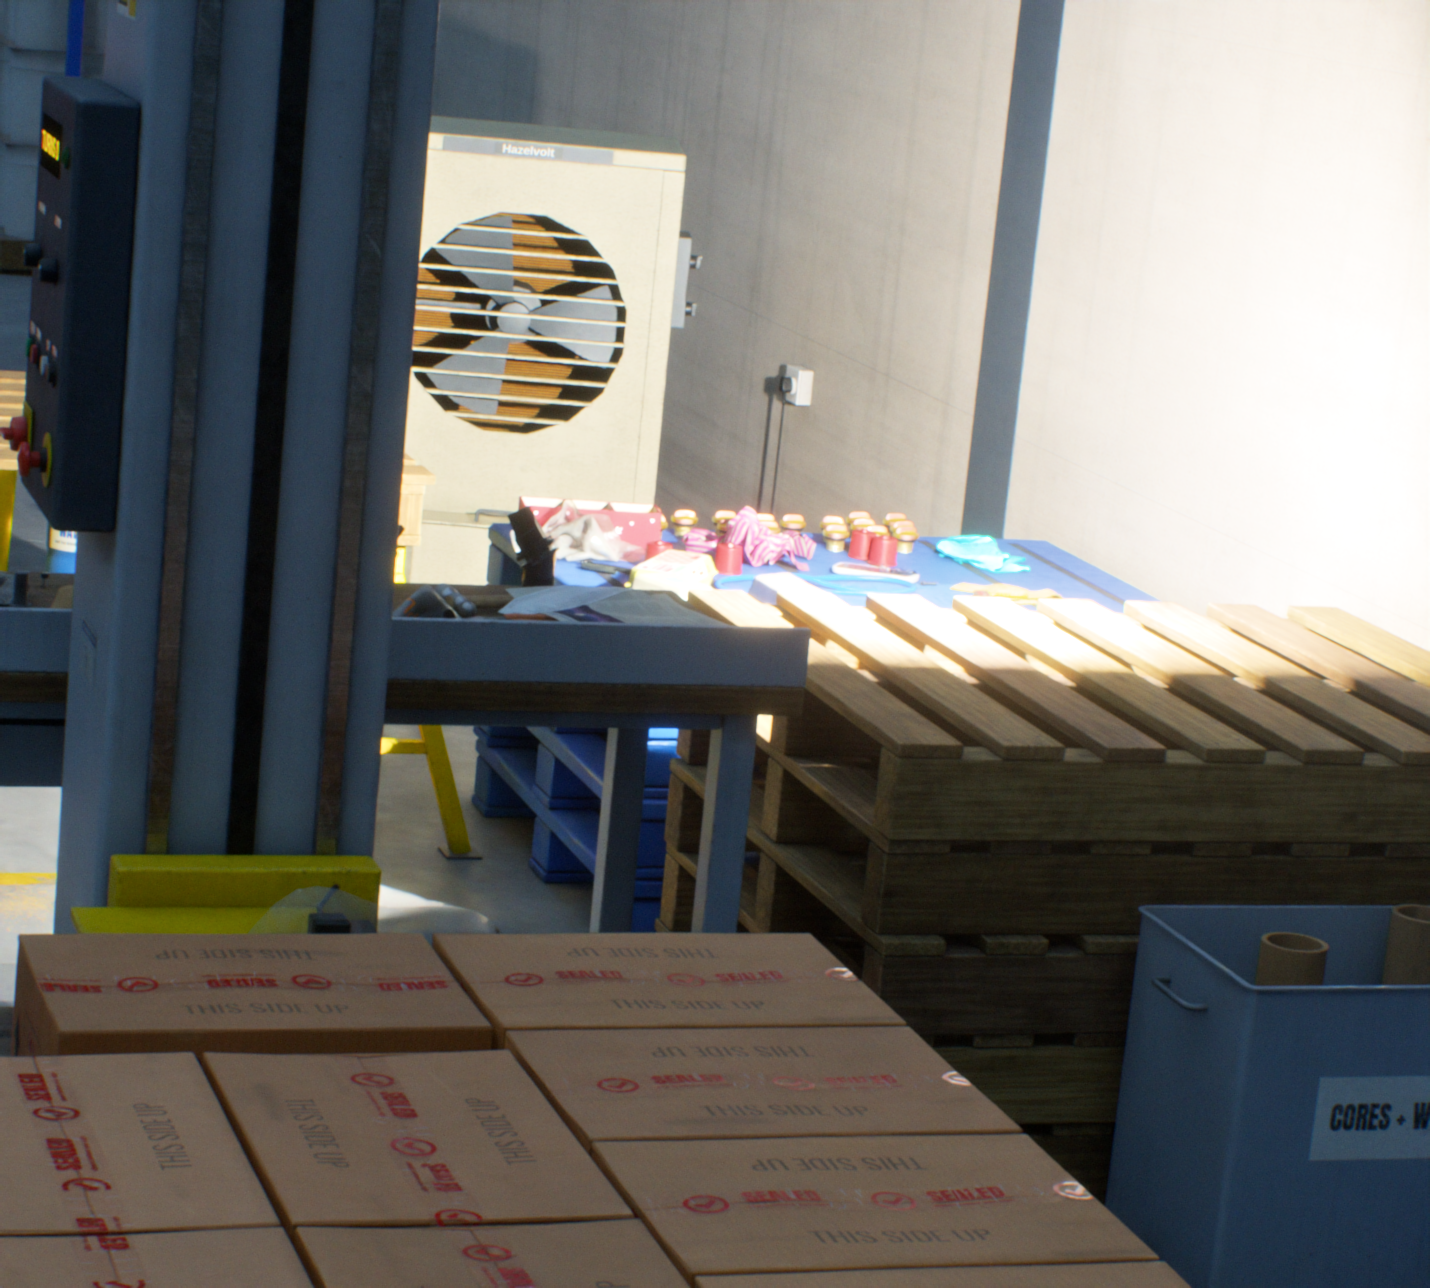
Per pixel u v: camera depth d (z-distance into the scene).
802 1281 2.882
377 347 4.084
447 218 8.658
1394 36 6.356
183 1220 2.894
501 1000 3.507
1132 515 7.328
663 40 10.357
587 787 6.823
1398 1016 4.972
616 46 10.792
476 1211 2.969
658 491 10.309
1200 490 7.039
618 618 5.135
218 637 4.111
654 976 3.627
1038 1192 3.126
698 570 6.695
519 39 11.823
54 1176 2.963
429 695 4.730
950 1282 2.904
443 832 7.123
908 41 8.552
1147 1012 5.199
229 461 4.067
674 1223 2.986
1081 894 5.285
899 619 5.999
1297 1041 4.936
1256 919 5.286
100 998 3.414
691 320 10.058
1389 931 5.245
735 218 9.720
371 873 4.145
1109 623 6.087
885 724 5.233
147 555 4.065
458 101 12.558
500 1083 3.273
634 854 5.400
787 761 5.588
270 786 4.170
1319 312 6.595
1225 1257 4.984
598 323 8.725
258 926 4.043
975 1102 3.336
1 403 7.032
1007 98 7.983
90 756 4.194
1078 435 7.586
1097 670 5.718
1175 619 6.170
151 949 3.557
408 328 4.090
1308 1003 4.926
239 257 4.016
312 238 4.034
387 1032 3.394
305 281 4.043
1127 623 6.100
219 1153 3.037
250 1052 3.358
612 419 8.777
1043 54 7.794
